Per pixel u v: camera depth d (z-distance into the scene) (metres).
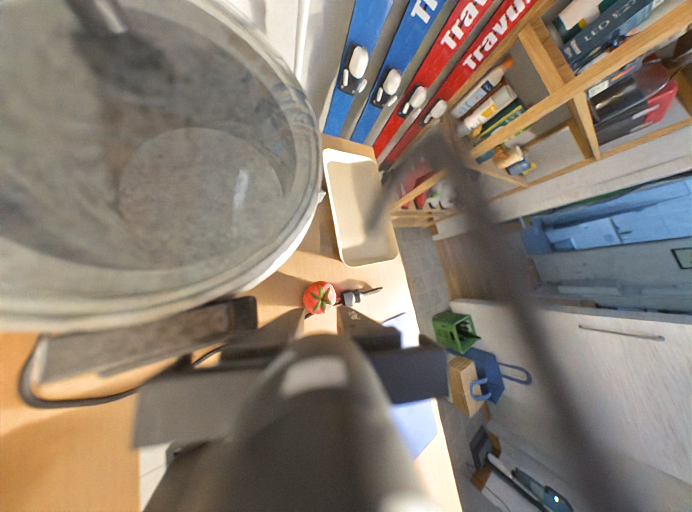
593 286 2.319
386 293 0.356
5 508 0.126
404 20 0.384
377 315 0.332
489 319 1.473
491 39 0.454
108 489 0.149
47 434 0.142
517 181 0.963
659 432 0.807
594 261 2.648
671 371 0.770
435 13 0.383
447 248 2.067
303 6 0.320
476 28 0.462
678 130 0.728
